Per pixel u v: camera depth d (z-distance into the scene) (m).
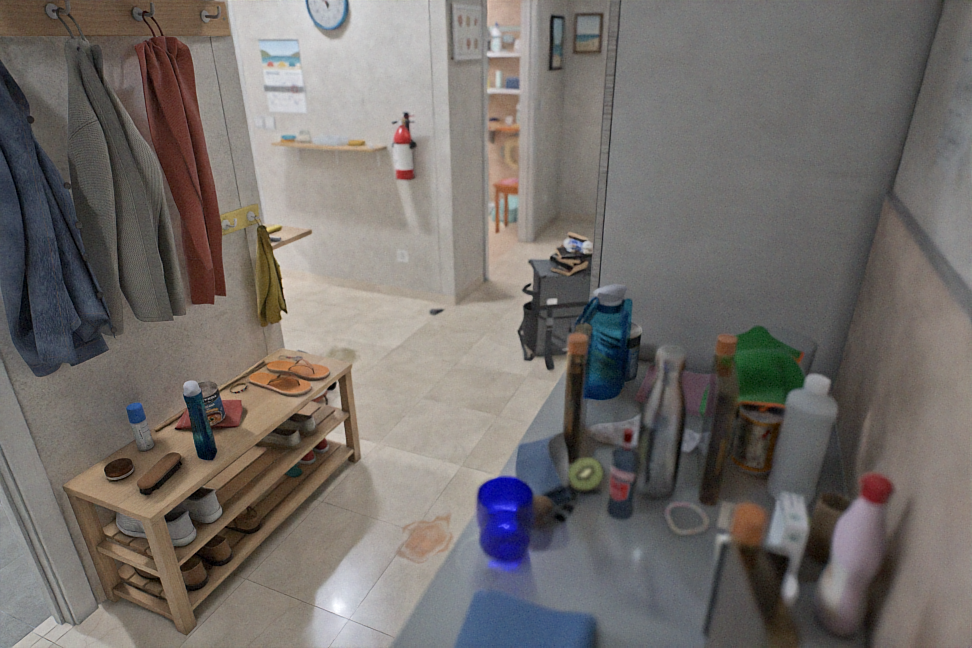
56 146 1.572
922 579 0.635
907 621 0.656
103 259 1.636
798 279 1.259
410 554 2.083
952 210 0.786
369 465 2.521
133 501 1.664
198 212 1.861
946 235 0.792
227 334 2.218
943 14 0.993
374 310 3.965
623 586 0.845
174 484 1.727
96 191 1.570
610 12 1.203
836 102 1.114
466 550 0.906
